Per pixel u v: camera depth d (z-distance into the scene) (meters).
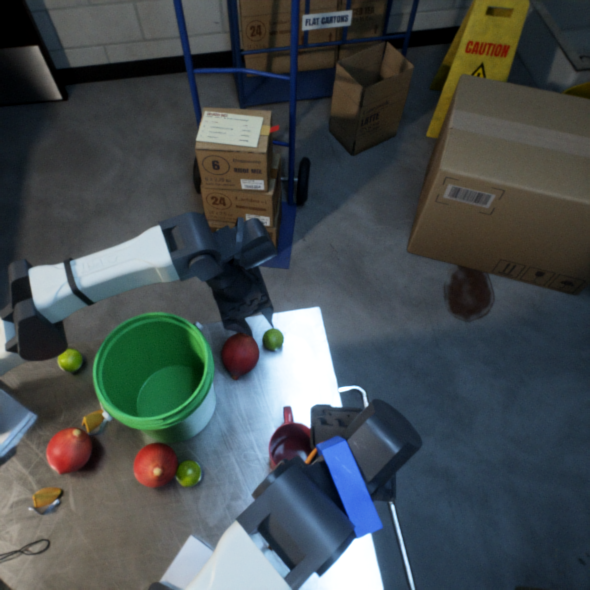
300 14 2.436
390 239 2.184
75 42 2.466
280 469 0.410
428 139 2.466
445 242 2.010
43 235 2.198
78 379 0.947
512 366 1.906
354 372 1.896
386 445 0.409
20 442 0.892
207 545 0.813
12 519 0.832
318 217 2.242
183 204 2.278
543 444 1.768
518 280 2.071
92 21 2.390
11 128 2.508
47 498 0.833
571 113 1.815
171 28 2.483
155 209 2.265
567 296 2.049
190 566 0.784
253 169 1.698
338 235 2.195
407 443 0.420
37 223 2.229
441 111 2.369
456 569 1.585
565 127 1.782
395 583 1.567
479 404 1.836
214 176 1.745
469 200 1.775
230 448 0.886
